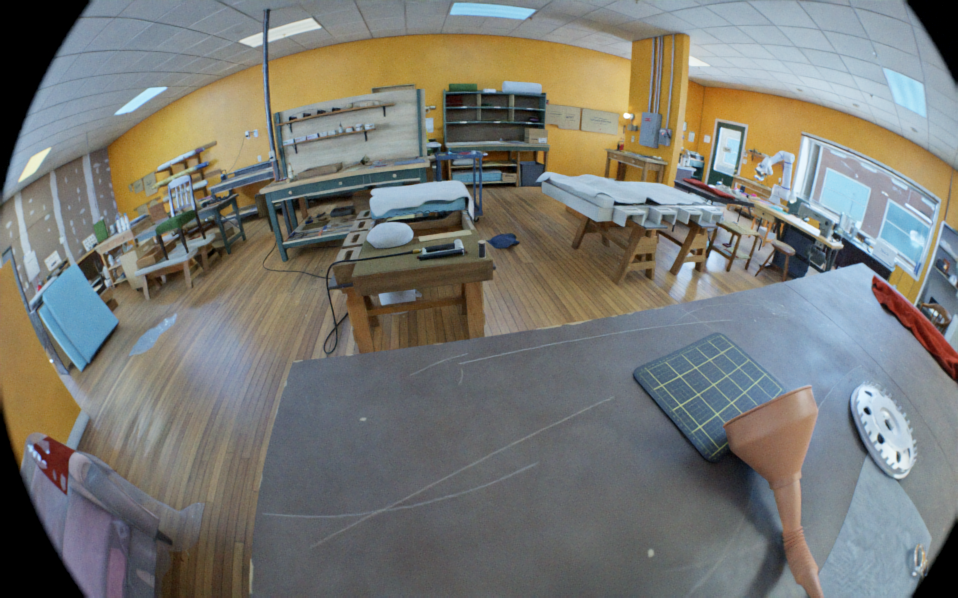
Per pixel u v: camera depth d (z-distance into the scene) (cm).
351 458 35.0
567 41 437.1
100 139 163.8
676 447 36.4
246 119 379.4
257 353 166.7
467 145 481.8
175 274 271.1
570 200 242.9
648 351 53.9
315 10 210.6
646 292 240.3
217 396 131.4
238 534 72.2
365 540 25.9
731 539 23.1
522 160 580.8
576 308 219.1
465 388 46.8
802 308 67.1
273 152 258.4
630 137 459.3
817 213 211.4
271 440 34.9
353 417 40.7
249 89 349.4
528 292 236.4
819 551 15.4
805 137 342.0
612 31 340.9
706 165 631.9
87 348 109.1
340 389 44.9
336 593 19.6
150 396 114.8
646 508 29.4
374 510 29.3
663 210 220.1
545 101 492.1
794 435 23.0
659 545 25.0
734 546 22.1
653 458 35.4
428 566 24.3
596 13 279.3
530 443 38.6
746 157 505.4
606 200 205.9
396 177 275.2
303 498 28.8
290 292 232.3
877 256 191.7
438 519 29.3
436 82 456.6
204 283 247.8
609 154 468.7
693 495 29.7
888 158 166.0
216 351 163.1
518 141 540.2
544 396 45.6
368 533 26.7
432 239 164.7
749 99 437.8
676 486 31.3
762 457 25.7
